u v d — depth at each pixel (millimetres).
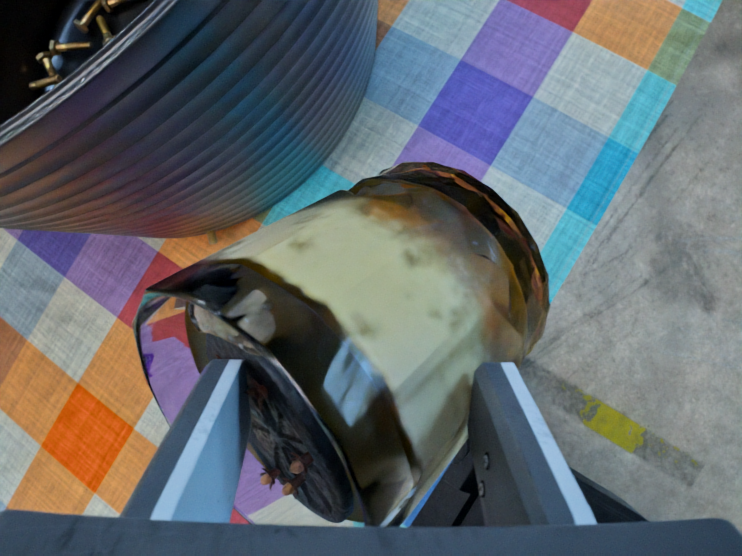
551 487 84
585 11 340
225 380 116
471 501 842
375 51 359
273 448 150
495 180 335
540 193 330
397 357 112
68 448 357
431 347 118
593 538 61
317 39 208
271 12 163
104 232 276
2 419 369
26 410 366
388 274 121
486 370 121
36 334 373
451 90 347
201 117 182
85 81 126
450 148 343
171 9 124
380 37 360
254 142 233
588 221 323
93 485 351
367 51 299
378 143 350
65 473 356
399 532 62
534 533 62
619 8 337
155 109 159
